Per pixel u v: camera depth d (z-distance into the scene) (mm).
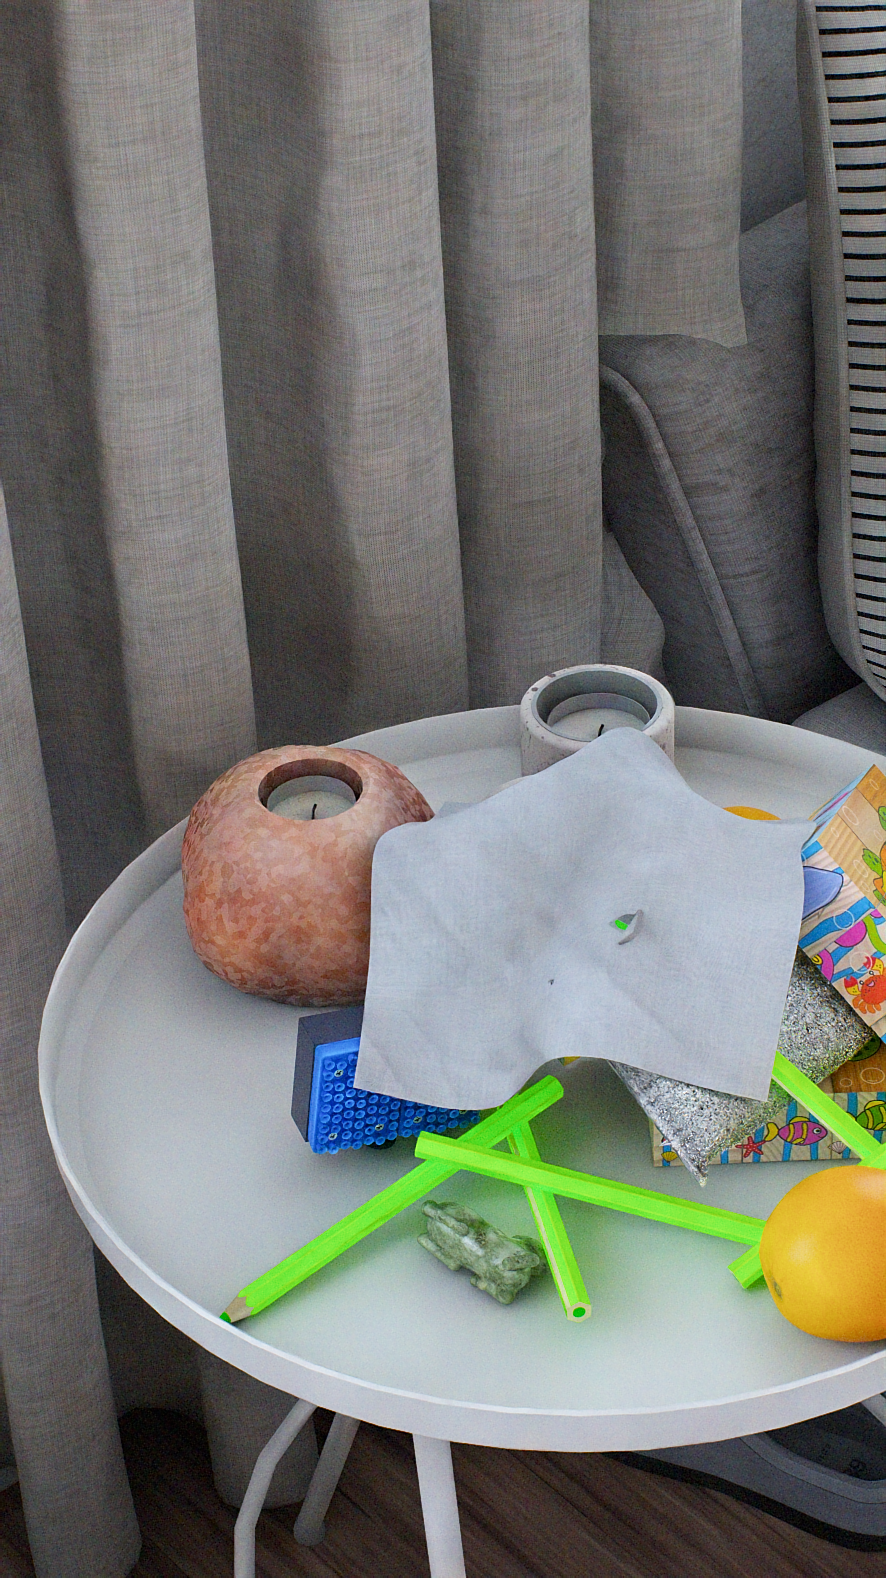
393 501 1431
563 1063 1242
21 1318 1538
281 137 1355
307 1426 1693
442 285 1399
